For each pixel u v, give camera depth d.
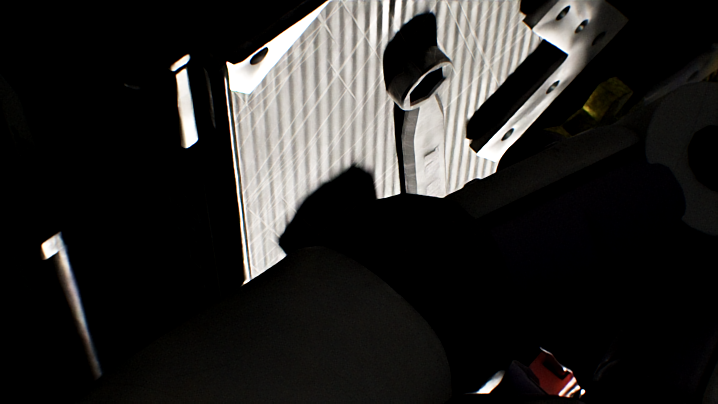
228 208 0.381
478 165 0.577
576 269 0.196
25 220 0.434
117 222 0.454
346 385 0.176
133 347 0.522
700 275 0.218
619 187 0.200
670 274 0.206
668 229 0.202
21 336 2.288
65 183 0.438
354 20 0.434
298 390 0.174
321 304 0.182
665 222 0.201
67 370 0.540
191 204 0.403
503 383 0.283
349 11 0.428
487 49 0.508
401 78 0.472
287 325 0.179
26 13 0.447
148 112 0.383
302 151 0.471
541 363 0.796
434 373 0.183
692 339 0.204
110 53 0.343
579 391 0.829
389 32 0.453
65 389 2.842
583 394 0.202
